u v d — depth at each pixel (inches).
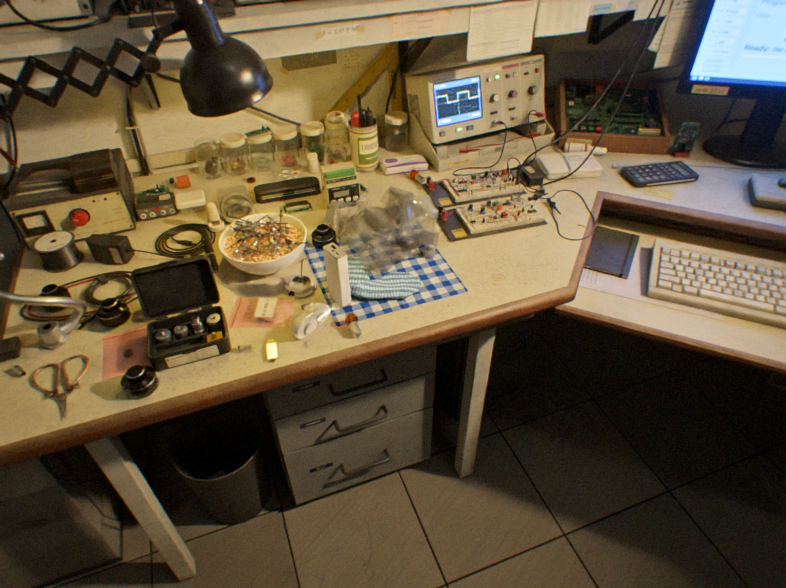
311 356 33.84
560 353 73.09
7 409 31.12
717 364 71.14
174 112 50.37
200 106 31.71
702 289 41.75
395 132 57.73
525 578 51.41
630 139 52.81
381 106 57.41
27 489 42.91
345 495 58.10
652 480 58.81
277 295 38.31
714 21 45.48
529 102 53.69
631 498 57.29
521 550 53.39
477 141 55.98
